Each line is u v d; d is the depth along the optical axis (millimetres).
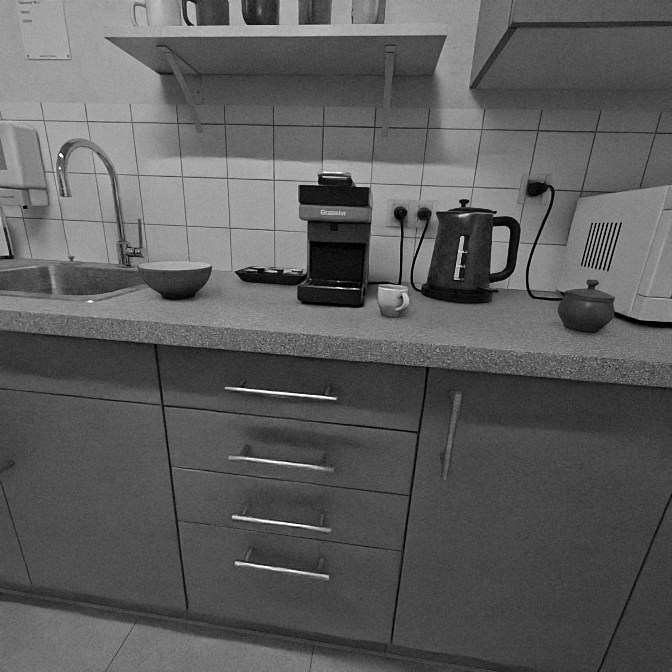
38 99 1102
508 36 692
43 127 1120
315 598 800
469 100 969
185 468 734
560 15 636
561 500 649
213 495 744
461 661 897
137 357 665
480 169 1010
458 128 986
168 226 1168
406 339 564
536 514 664
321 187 710
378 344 558
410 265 1113
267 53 873
